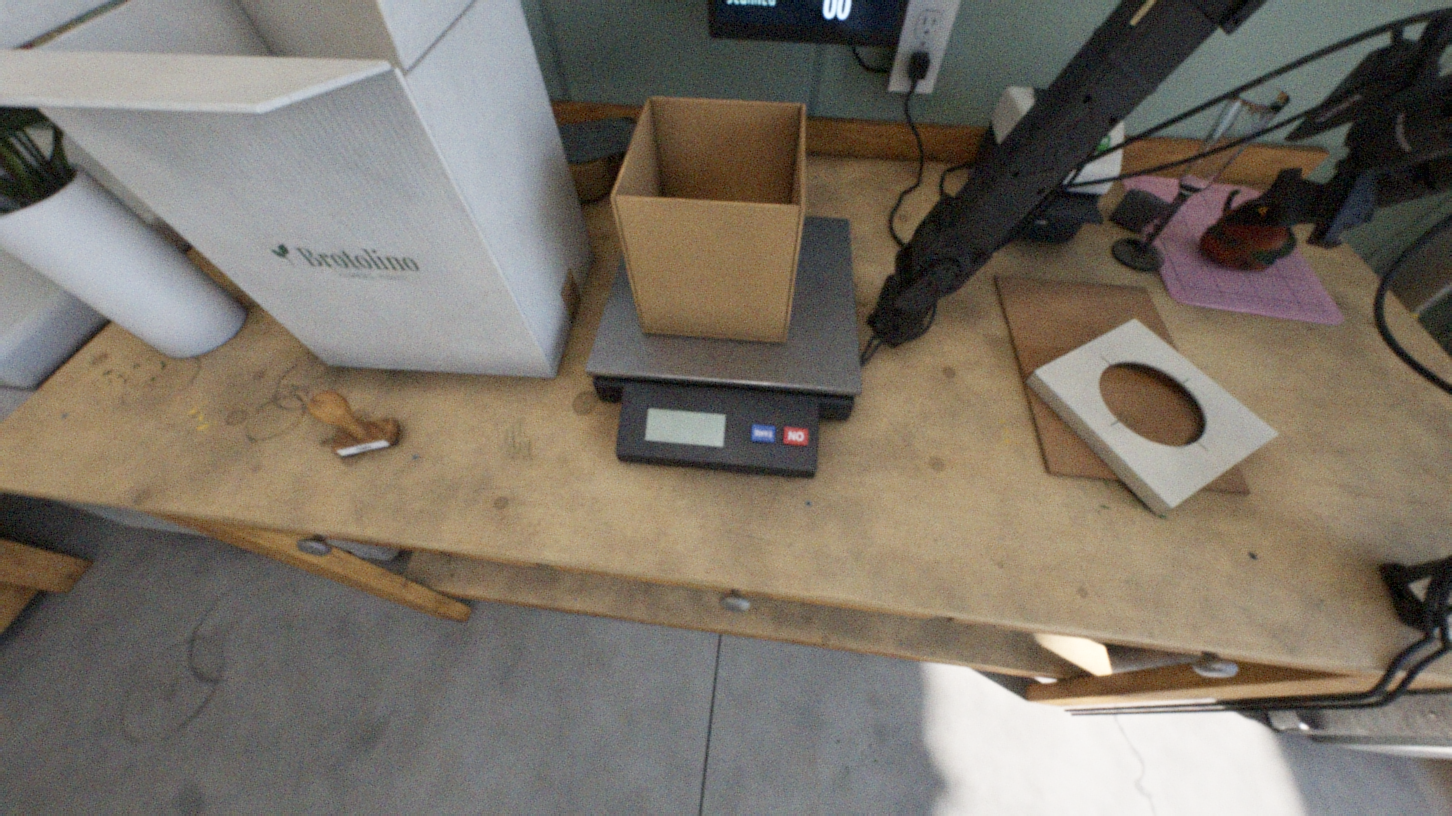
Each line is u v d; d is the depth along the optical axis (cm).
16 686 114.3
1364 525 44.3
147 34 36.9
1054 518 44.7
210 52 41.1
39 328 61.0
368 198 35.8
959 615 40.7
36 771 105.5
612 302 52.0
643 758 106.5
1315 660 38.4
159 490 46.4
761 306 44.7
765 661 116.8
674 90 74.9
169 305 51.1
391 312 46.2
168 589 126.3
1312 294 60.1
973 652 99.4
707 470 47.4
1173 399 51.3
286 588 126.4
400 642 119.3
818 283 53.6
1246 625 39.7
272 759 106.5
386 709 111.6
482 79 37.0
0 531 134.9
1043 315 58.0
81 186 43.7
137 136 32.9
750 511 45.1
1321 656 38.4
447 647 118.7
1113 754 106.7
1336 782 103.9
